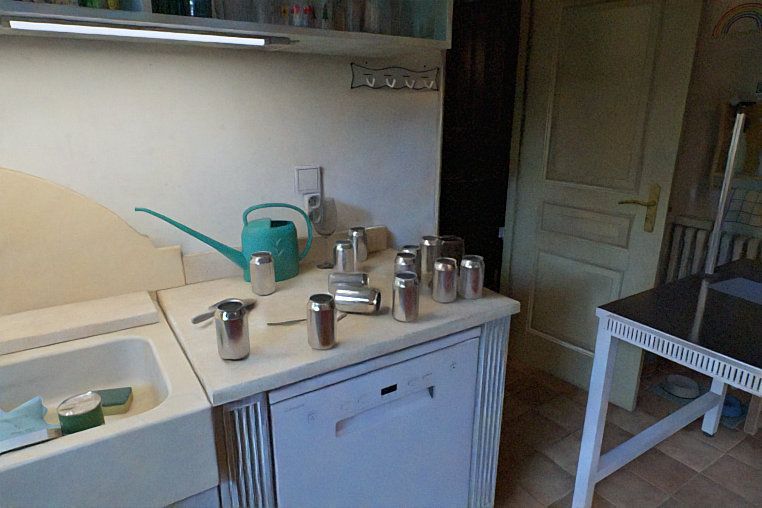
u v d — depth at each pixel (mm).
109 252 1307
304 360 1025
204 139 1396
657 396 2491
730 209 2454
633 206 2167
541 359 2707
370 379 1148
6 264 1189
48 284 1248
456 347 1284
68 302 1283
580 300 2456
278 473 1070
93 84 1221
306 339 1117
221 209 1472
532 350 2744
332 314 1048
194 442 906
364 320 1218
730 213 2457
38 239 1213
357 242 1639
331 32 1152
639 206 2146
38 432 798
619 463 1731
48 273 1242
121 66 1243
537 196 2541
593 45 2178
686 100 1935
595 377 1550
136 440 845
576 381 2556
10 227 1175
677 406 2407
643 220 2143
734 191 2427
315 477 1130
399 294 1184
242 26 1042
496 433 1474
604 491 1871
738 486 1895
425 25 1397
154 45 1272
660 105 2007
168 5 1266
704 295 1594
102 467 825
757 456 2060
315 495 1144
